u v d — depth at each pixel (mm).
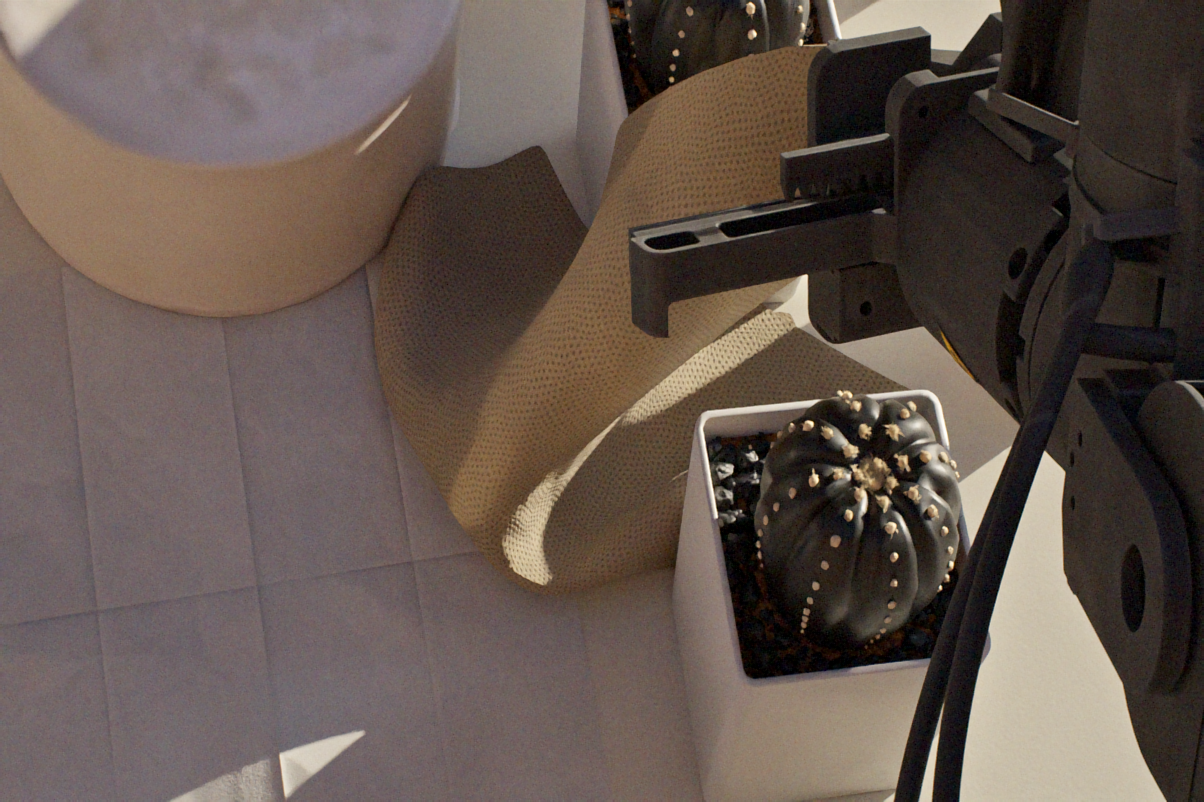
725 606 698
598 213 746
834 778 753
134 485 782
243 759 750
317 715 758
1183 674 453
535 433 738
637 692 773
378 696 762
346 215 789
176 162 749
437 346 795
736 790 748
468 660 771
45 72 755
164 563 772
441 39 778
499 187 838
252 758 750
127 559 772
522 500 756
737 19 736
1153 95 485
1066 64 561
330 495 788
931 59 646
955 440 822
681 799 760
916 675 701
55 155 767
